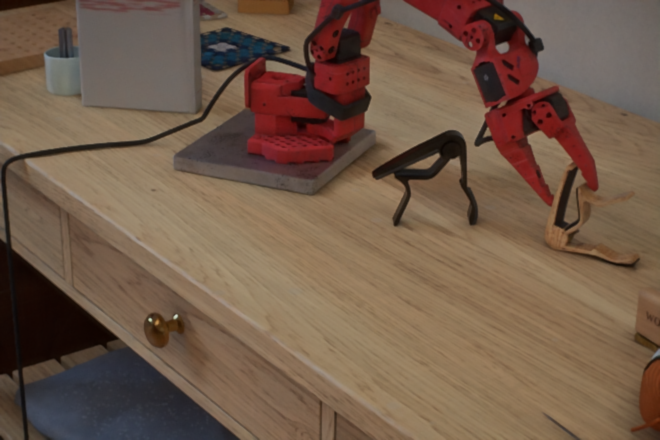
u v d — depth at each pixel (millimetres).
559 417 1060
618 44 1682
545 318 1201
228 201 1418
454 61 1831
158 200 1419
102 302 1510
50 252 1597
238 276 1268
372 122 1625
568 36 1747
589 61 1728
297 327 1183
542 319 1199
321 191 1443
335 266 1288
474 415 1061
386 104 1680
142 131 1593
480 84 1290
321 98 1443
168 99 1644
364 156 1530
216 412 1351
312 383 1133
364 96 1465
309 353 1144
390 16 2029
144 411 2027
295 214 1391
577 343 1162
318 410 1195
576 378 1111
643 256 1311
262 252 1313
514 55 1289
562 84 1775
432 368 1124
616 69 1694
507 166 1508
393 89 1729
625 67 1682
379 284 1256
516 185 1461
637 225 1374
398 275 1272
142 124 1613
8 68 1775
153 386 2085
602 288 1252
